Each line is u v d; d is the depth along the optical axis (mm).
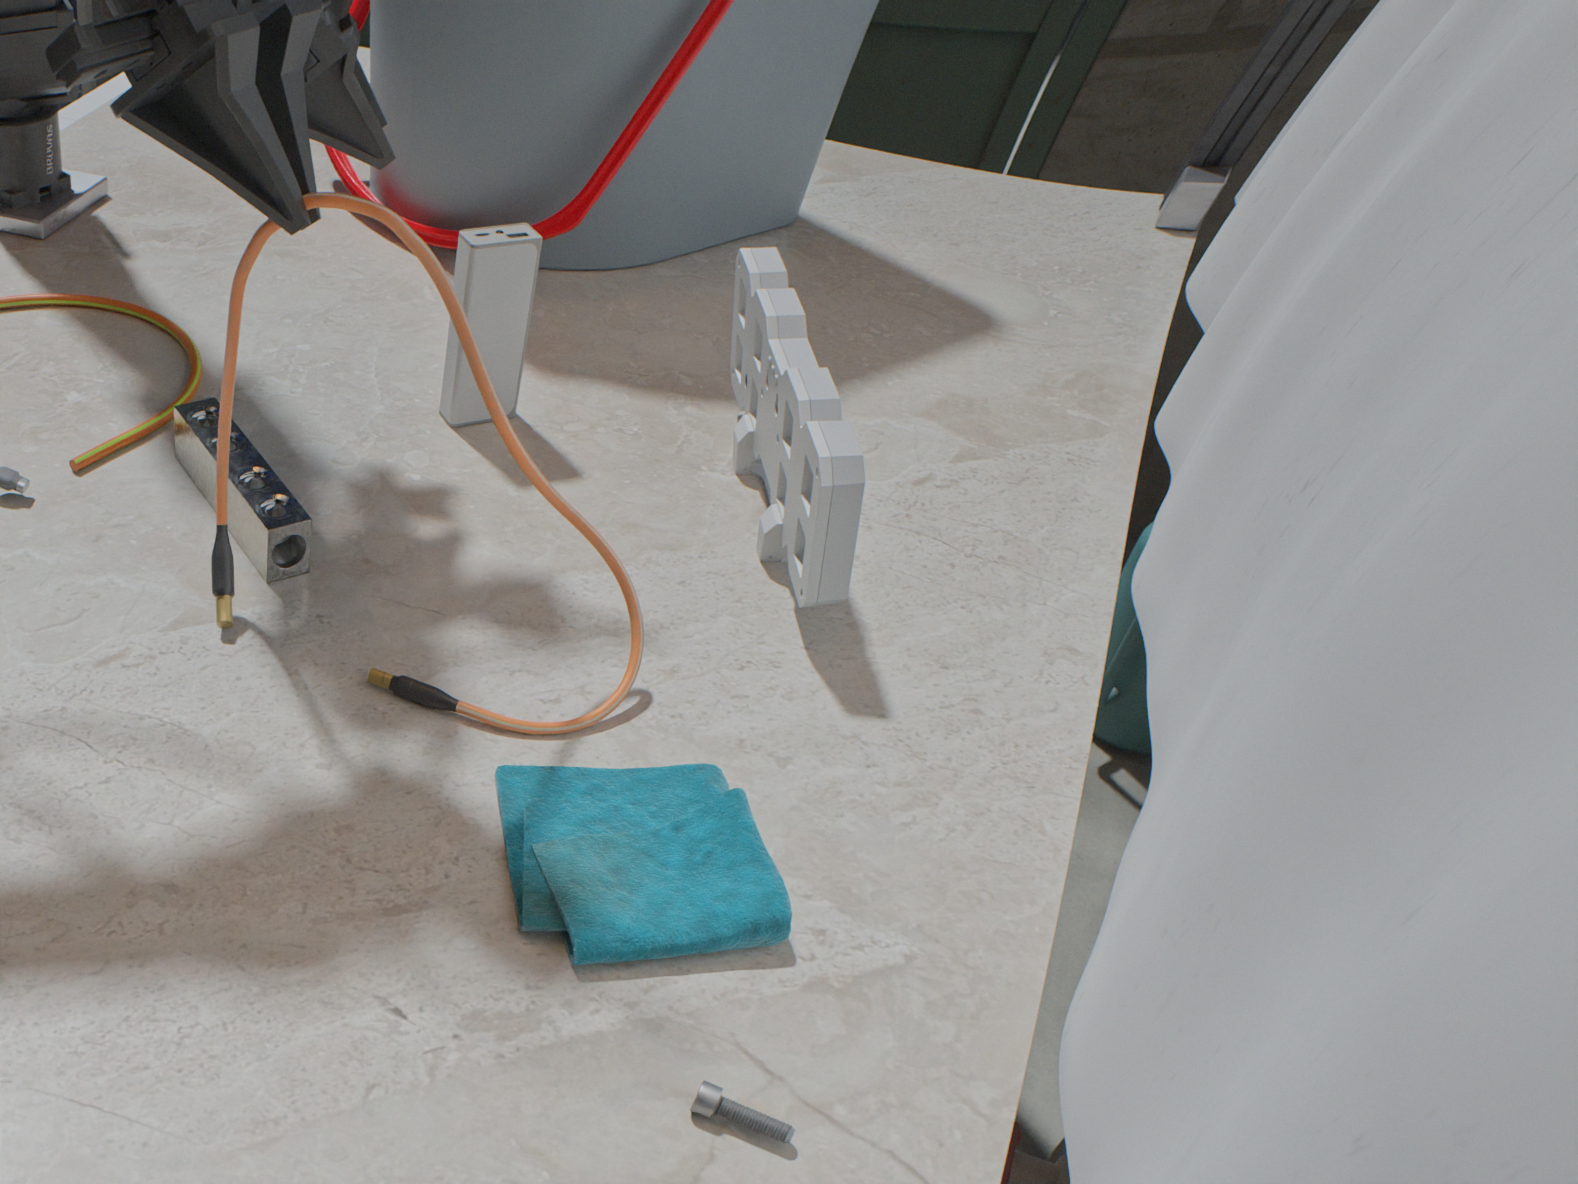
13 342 934
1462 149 602
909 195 1091
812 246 1029
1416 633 390
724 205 995
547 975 611
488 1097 573
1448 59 728
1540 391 399
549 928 615
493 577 777
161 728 706
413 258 1004
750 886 611
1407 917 323
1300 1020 368
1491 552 375
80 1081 579
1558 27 592
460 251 793
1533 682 348
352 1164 555
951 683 724
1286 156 920
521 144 925
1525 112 582
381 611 760
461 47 894
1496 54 654
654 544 794
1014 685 724
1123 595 1818
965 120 1957
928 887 640
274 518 757
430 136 956
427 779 683
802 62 934
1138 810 1857
